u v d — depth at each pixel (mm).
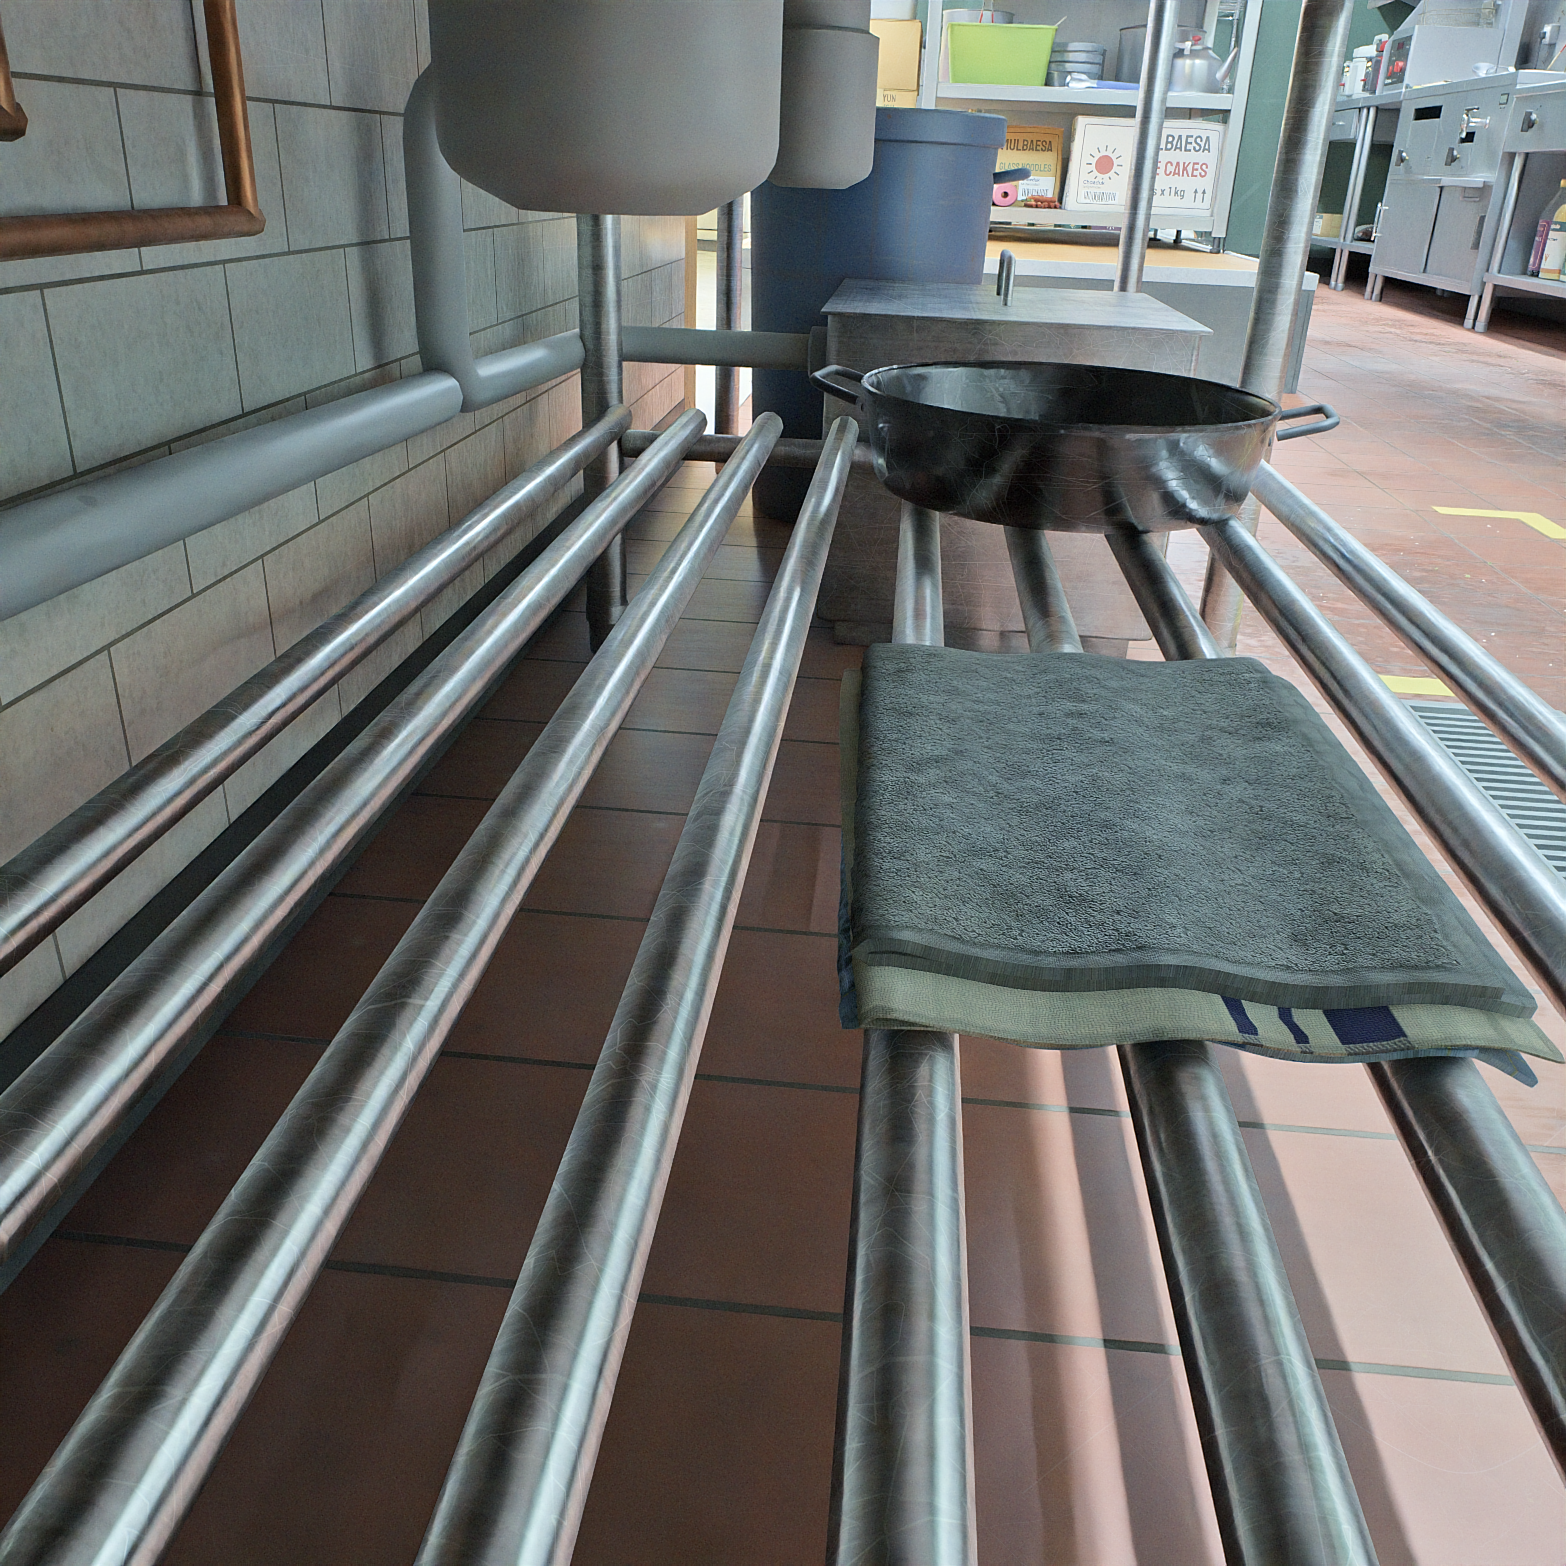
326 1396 499
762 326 1678
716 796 444
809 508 823
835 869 893
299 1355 516
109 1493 207
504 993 746
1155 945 342
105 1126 303
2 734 516
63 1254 558
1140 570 735
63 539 445
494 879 392
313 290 756
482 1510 206
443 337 821
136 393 589
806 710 1151
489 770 1016
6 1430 479
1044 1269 572
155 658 622
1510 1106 686
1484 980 332
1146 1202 612
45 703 541
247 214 629
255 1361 242
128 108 565
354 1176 285
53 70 514
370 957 774
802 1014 739
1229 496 798
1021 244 3722
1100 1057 713
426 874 866
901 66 4253
